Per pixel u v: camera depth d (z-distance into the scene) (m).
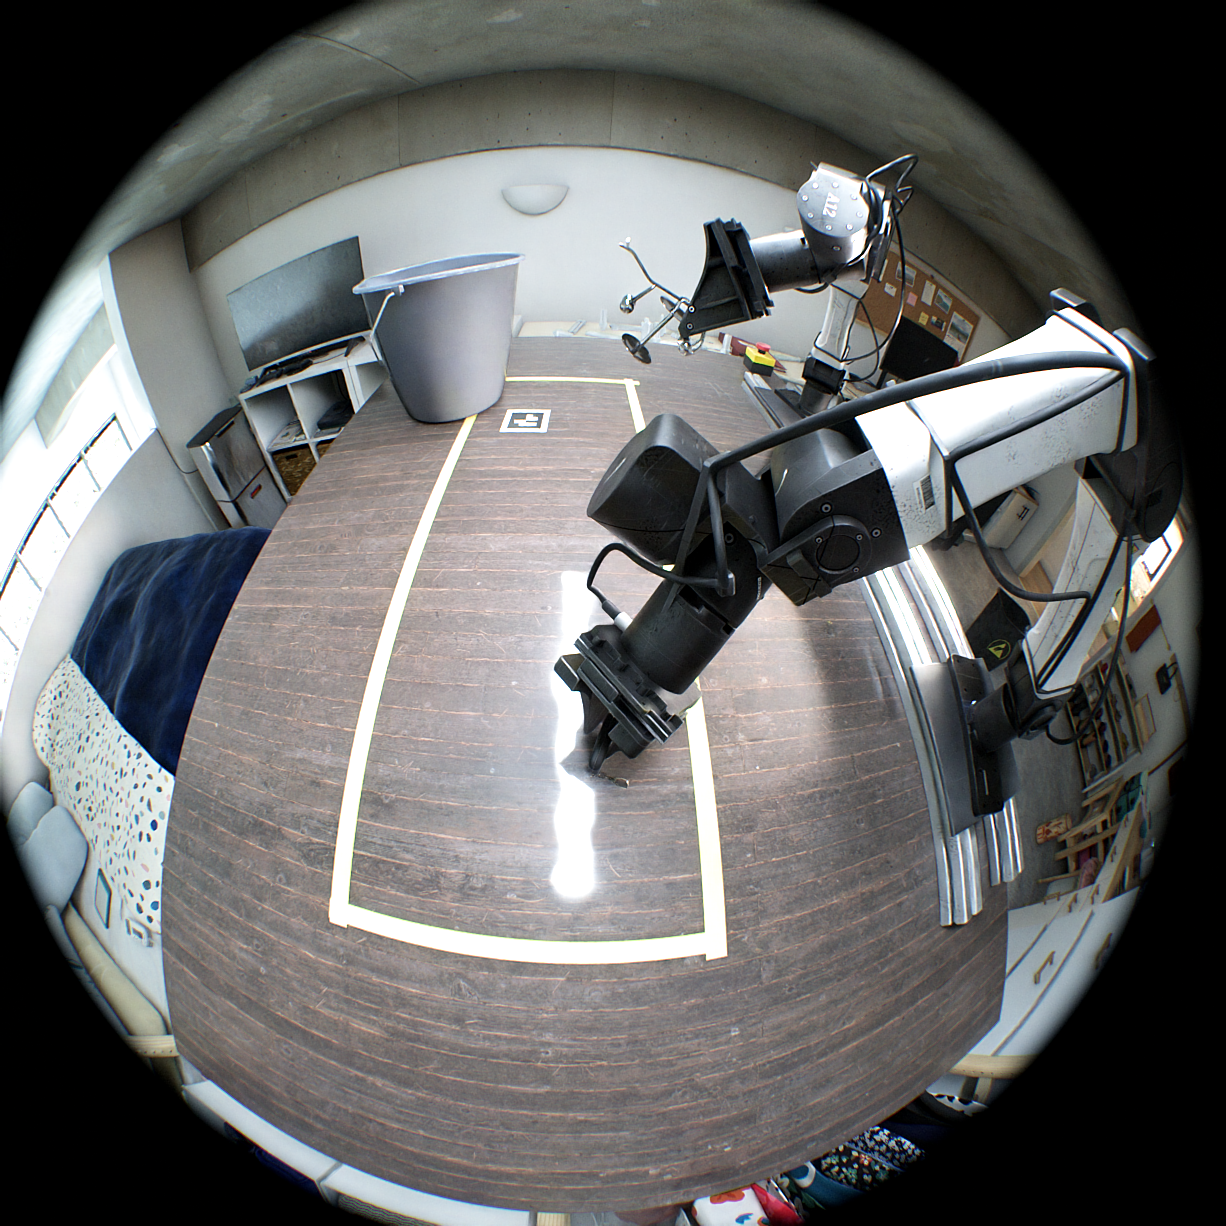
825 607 0.434
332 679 0.347
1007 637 1.190
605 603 0.274
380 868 0.252
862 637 0.410
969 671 0.318
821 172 0.126
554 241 1.253
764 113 0.591
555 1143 0.109
